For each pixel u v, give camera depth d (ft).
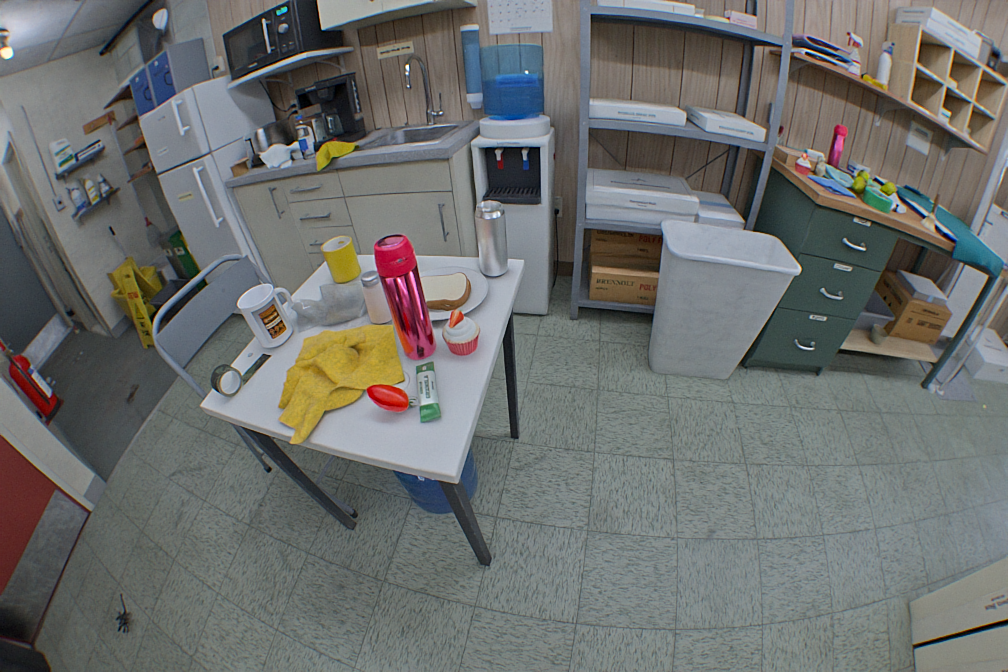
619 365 5.289
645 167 5.300
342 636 2.779
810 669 1.961
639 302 5.664
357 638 2.779
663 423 4.494
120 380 5.606
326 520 3.737
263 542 3.472
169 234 6.744
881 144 3.564
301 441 1.739
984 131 1.868
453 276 2.627
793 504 3.409
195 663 2.175
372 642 2.762
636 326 5.893
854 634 2.031
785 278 3.469
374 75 4.954
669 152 5.028
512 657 2.677
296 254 5.641
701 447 4.174
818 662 1.982
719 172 5.012
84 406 5.009
